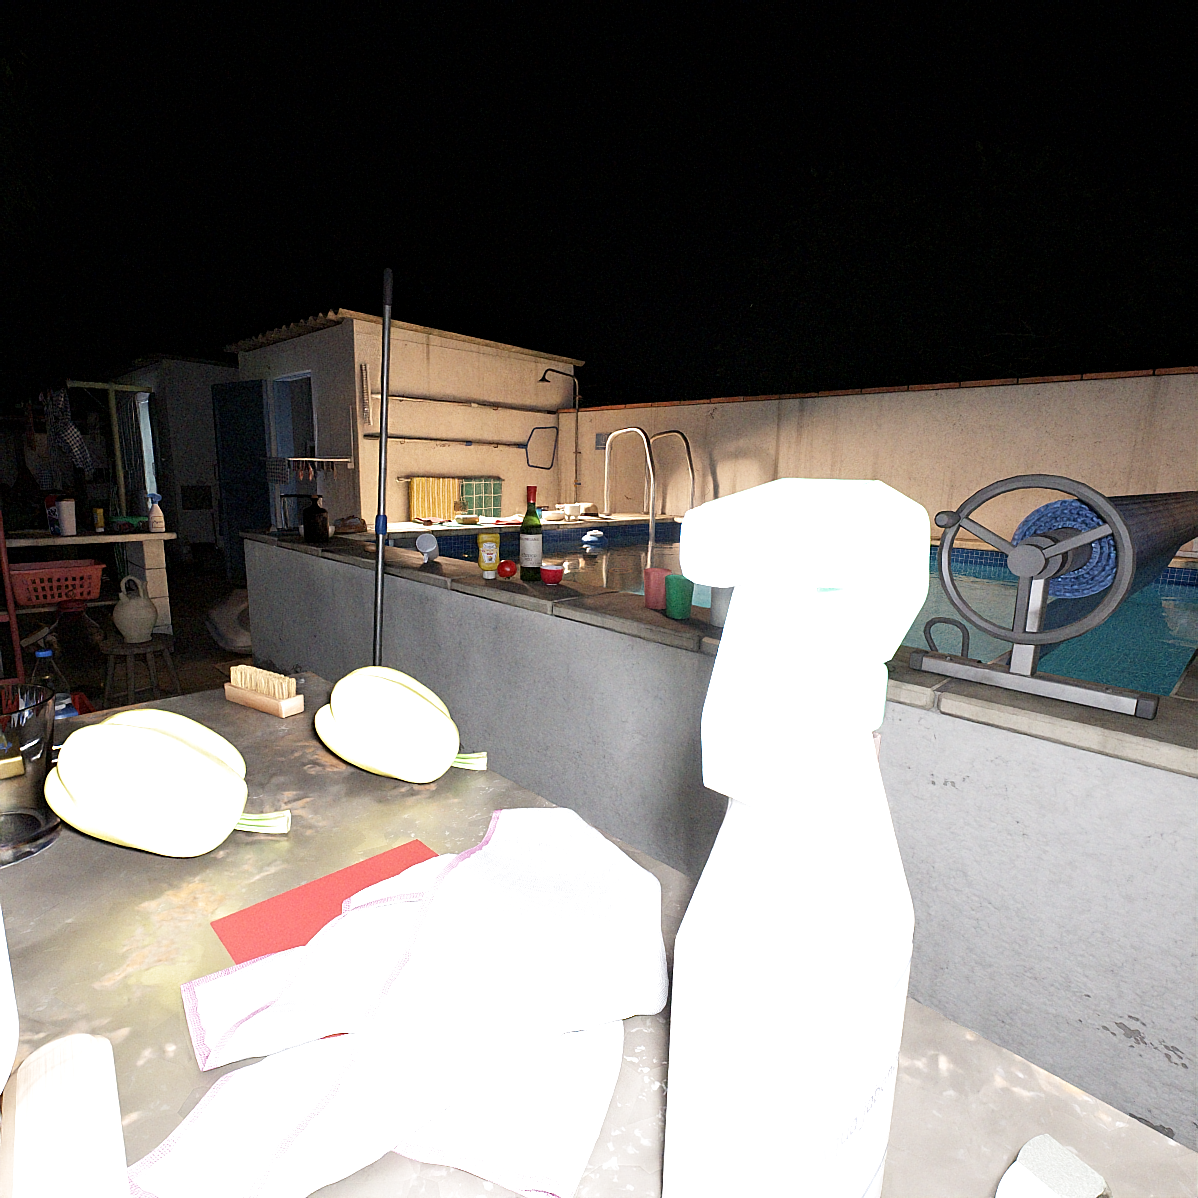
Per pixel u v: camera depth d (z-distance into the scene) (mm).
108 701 3199
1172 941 980
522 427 6165
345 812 488
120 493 4897
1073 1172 214
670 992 327
